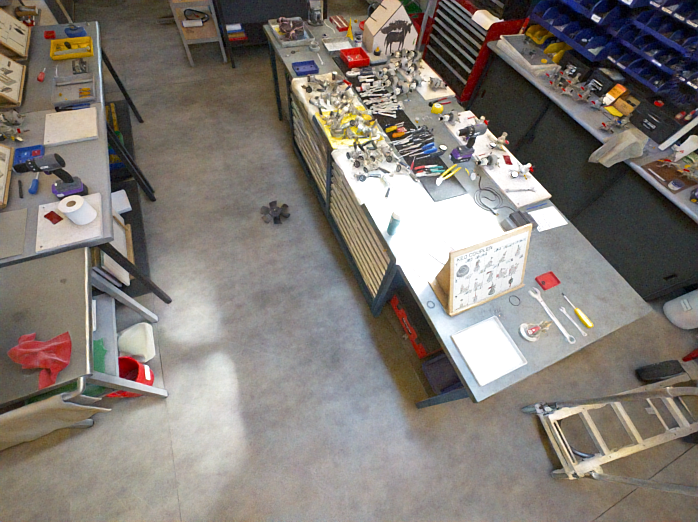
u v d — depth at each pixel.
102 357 1.591
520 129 3.191
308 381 2.092
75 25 2.474
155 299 2.296
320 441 1.919
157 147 3.101
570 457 1.749
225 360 2.117
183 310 2.271
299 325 2.285
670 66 2.299
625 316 1.504
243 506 1.728
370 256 2.066
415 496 1.816
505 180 1.902
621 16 2.510
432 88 2.341
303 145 2.813
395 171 1.887
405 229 1.666
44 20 3.745
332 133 1.987
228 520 1.693
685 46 2.164
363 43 2.655
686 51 2.121
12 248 1.437
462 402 2.104
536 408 1.999
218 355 2.130
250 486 1.777
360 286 2.451
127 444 1.830
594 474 1.696
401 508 1.782
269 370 2.107
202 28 3.784
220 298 2.342
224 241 2.603
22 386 1.159
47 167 1.432
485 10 3.099
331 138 1.993
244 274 2.461
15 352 1.160
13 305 1.309
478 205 1.795
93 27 2.481
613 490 1.914
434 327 1.399
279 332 2.246
